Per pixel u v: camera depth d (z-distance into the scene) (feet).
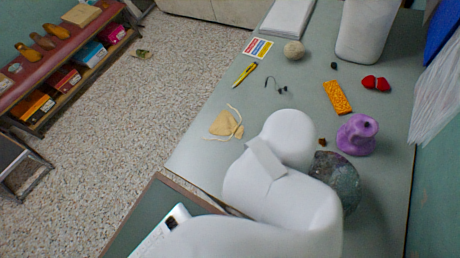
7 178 5.687
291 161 0.994
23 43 6.441
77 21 6.408
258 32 3.238
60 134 6.193
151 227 2.005
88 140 5.891
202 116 2.602
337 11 3.198
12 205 5.228
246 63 2.949
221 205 3.686
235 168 0.974
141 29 8.403
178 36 7.722
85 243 4.444
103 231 4.507
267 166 0.942
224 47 6.962
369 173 1.935
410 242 1.598
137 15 8.411
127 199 4.789
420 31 2.714
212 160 2.274
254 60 2.953
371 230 1.711
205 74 6.458
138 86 6.694
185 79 6.494
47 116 6.184
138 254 1.856
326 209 0.786
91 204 4.876
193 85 6.303
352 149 1.985
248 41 3.184
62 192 5.172
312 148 0.982
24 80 5.532
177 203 2.082
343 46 2.531
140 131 5.743
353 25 2.281
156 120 5.848
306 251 0.586
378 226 1.717
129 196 4.819
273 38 3.124
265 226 0.588
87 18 6.430
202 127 2.518
